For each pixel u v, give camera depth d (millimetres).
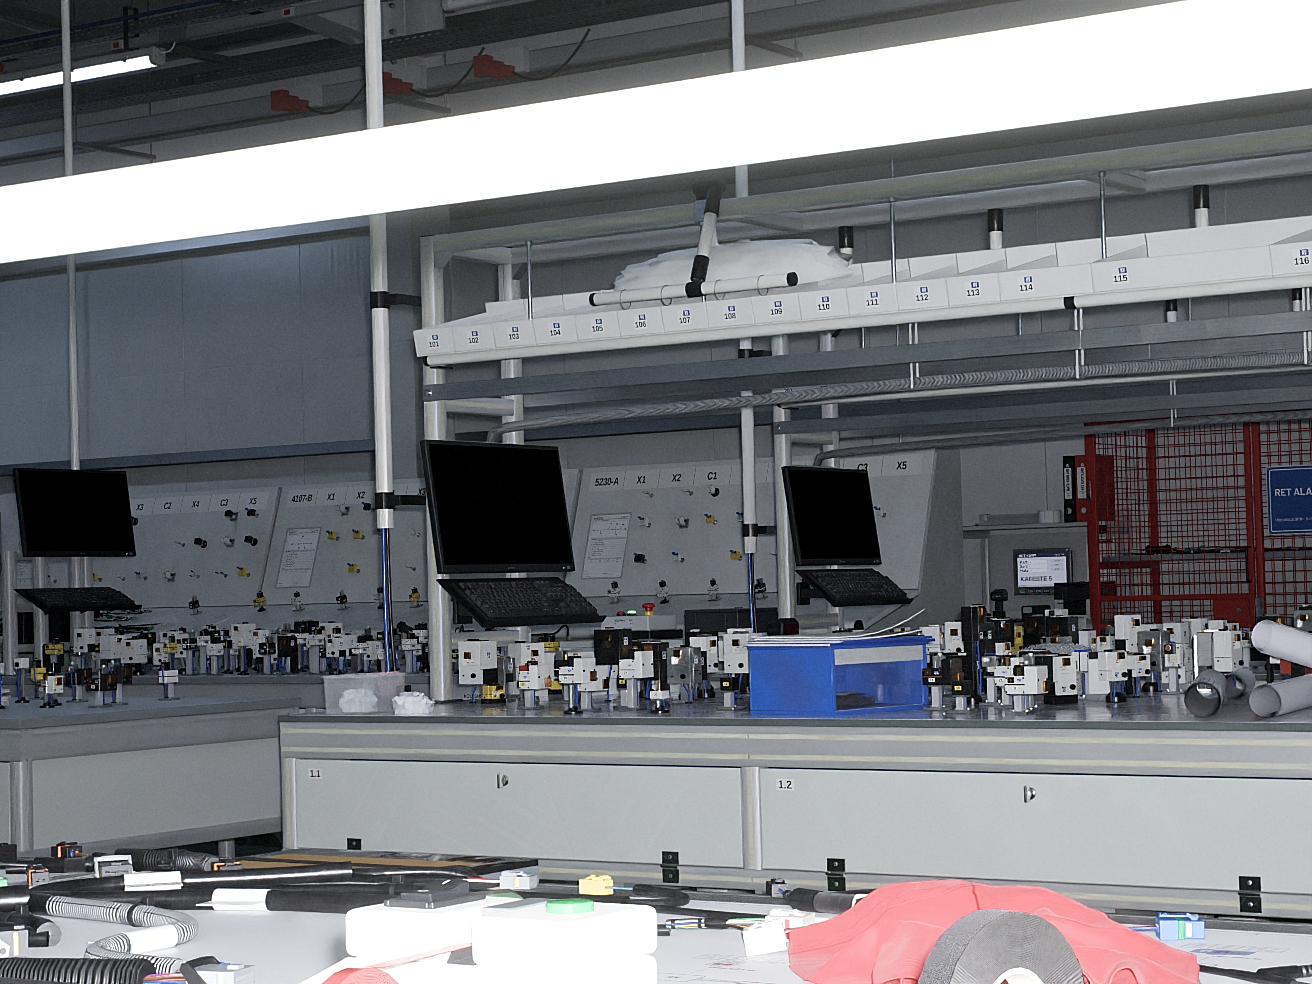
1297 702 4668
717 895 1987
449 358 6020
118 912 1895
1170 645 5541
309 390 15496
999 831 4703
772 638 5180
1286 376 11949
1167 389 12273
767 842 4977
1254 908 4428
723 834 5033
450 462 6010
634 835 5150
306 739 5635
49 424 16732
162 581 12915
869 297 5352
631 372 5796
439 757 5428
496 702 5959
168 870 2261
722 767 5046
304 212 849
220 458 15673
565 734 5247
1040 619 7387
